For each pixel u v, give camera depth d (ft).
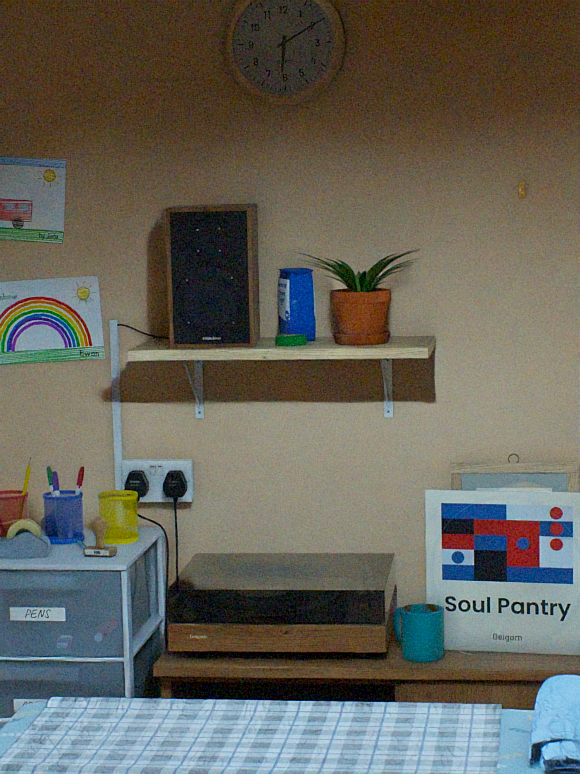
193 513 13.424
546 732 8.215
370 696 13.302
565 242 12.869
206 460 13.366
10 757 8.407
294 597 12.376
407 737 8.568
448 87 12.841
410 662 11.928
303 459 13.278
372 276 12.495
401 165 12.945
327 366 13.177
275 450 13.295
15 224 13.329
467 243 12.952
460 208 12.930
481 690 11.787
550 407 13.017
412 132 12.908
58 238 13.303
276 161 13.049
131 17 13.054
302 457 13.277
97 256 13.287
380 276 12.557
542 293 12.930
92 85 13.145
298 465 13.287
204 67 13.032
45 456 13.510
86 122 13.182
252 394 13.267
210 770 8.128
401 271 13.032
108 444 13.441
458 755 8.297
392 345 12.454
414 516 13.228
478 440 13.107
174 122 13.104
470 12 12.763
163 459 13.367
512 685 11.758
